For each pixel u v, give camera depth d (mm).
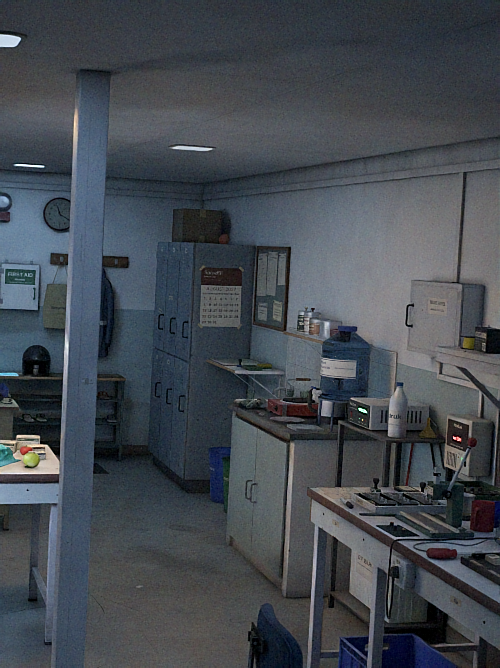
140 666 5025
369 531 4164
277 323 8055
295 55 3377
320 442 6119
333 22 2873
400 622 5541
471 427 5153
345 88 3984
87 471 3967
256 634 3276
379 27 2905
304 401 6693
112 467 9488
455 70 3492
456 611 3547
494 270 5223
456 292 5318
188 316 8568
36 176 9699
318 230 7377
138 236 9977
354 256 6795
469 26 2834
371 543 4174
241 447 6900
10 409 7158
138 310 10028
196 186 10083
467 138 5367
